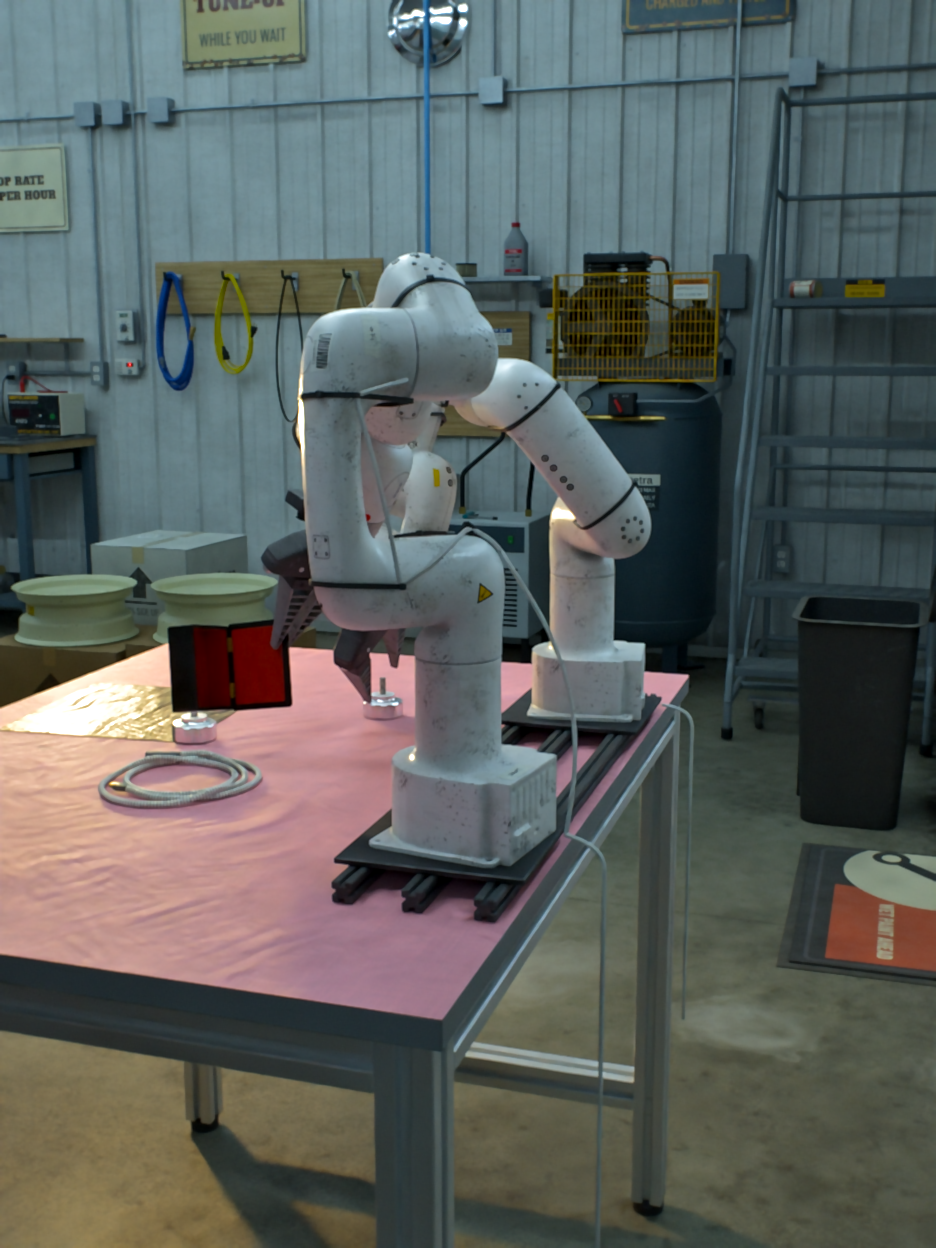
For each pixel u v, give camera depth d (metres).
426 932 1.156
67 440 6.679
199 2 6.332
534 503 6.298
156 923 1.174
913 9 5.449
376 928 1.164
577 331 5.510
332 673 2.080
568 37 5.860
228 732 1.759
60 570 7.145
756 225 5.782
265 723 1.802
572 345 5.499
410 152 6.179
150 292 6.688
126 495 6.945
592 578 1.706
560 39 5.890
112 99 6.574
